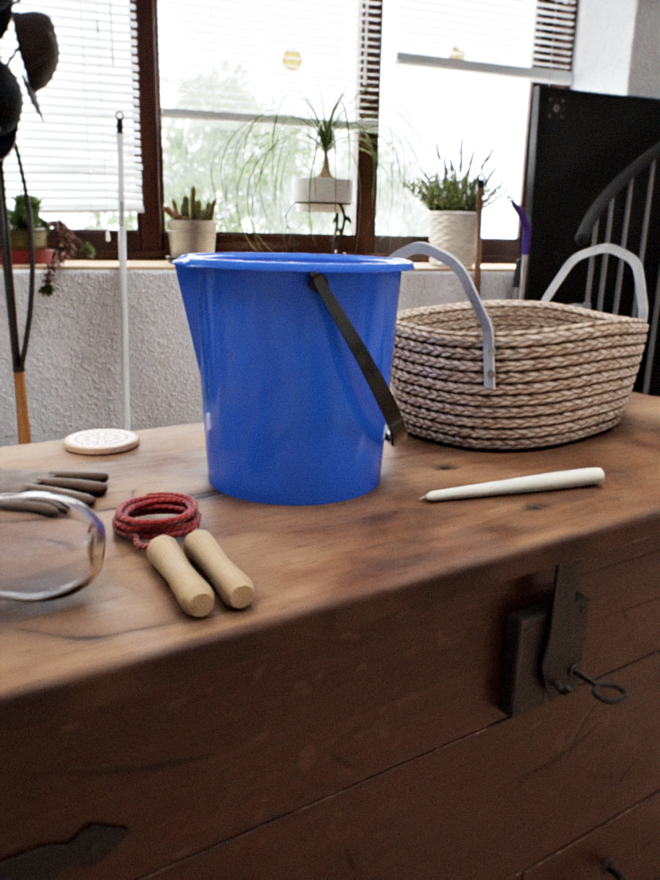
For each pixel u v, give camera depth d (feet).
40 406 8.219
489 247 11.377
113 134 8.744
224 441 2.853
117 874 2.087
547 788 3.147
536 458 3.496
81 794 1.967
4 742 1.820
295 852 2.438
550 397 3.495
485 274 9.734
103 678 1.756
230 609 2.054
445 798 2.793
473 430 3.527
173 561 2.139
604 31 10.071
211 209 8.899
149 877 2.147
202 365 2.881
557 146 9.414
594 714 3.207
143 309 8.341
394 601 2.211
